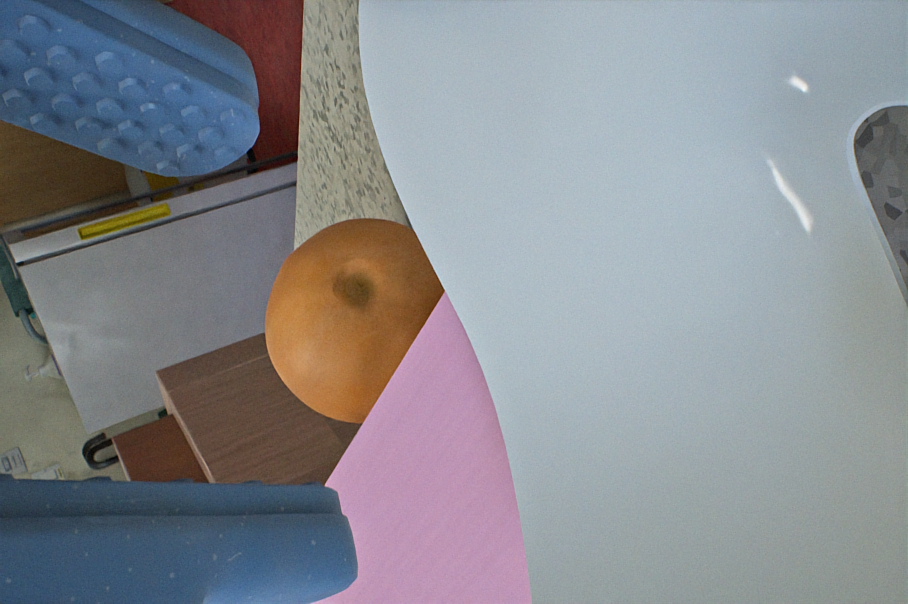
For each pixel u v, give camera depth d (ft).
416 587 0.693
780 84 0.409
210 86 0.347
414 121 0.467
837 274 0.427
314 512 0.303
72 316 6.653
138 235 6.746
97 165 10.591
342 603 0.783
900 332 0.394
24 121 0.340
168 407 1.486
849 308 0.423
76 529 0.229
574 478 0.512
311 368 0.916
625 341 0.493
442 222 0.495
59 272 6.559
